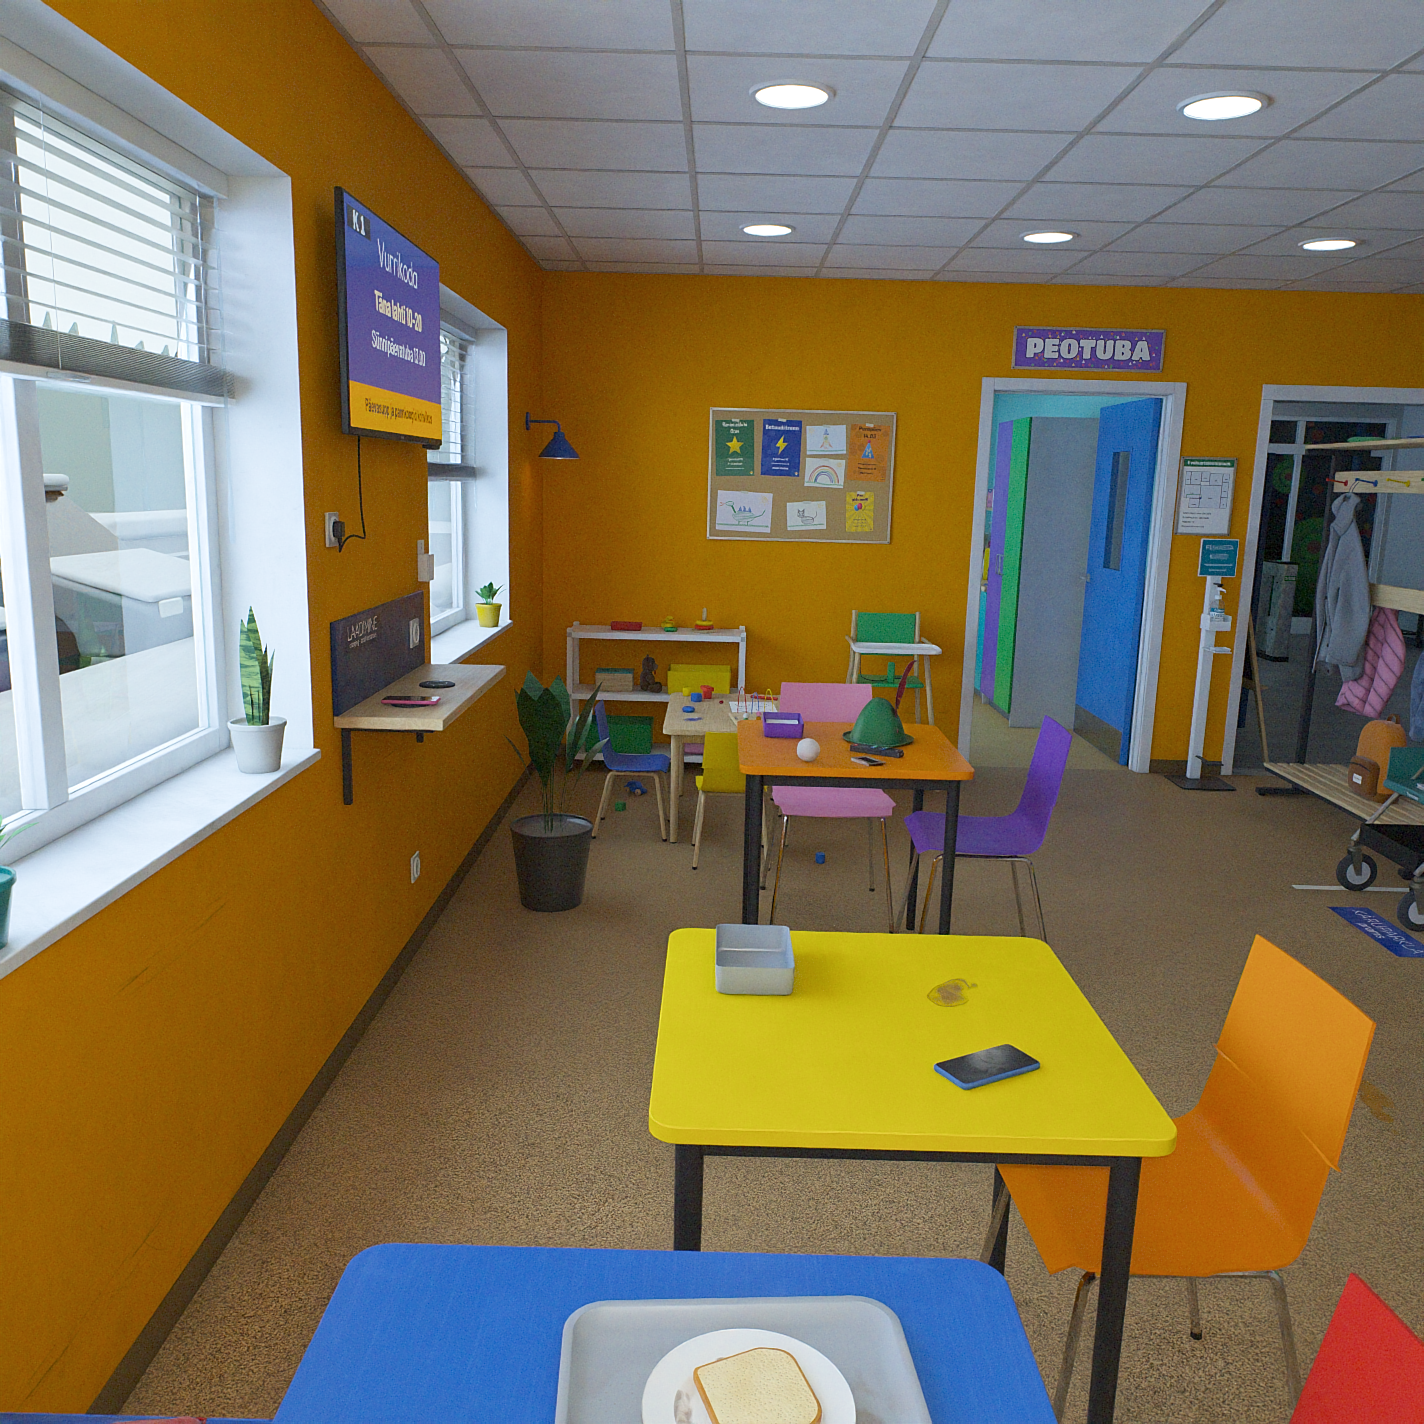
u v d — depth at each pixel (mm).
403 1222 2525
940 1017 1879
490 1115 2956
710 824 5510
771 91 3284
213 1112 2358
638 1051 3307
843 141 3769
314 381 2826
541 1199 2618
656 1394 1066
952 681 6663
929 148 3822
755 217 4885
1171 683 6658
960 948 2163
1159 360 6314
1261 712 6989
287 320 2695
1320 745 7623
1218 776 6712
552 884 4305
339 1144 2811
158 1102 2119
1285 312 6277
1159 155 3831
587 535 6521
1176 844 5391
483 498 5429
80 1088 1854
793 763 3555
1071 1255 1754
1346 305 6269
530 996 3638
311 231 2778
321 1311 2251
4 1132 1656
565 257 5888
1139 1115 1600
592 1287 1231
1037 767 3970
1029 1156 1598
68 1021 1814
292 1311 2249
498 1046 3314
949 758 3675
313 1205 2575
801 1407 1050
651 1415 1042
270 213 2652
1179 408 6362
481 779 4987
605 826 5434
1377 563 13604
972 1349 1157
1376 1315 1120
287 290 2683
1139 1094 1656
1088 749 7323
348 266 2812
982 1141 1542
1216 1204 1912
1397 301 6263
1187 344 6311
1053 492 7648
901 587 6565
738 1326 1175
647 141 3827
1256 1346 2225
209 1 2206
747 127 3647
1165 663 6637
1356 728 8217
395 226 3478
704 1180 2706
